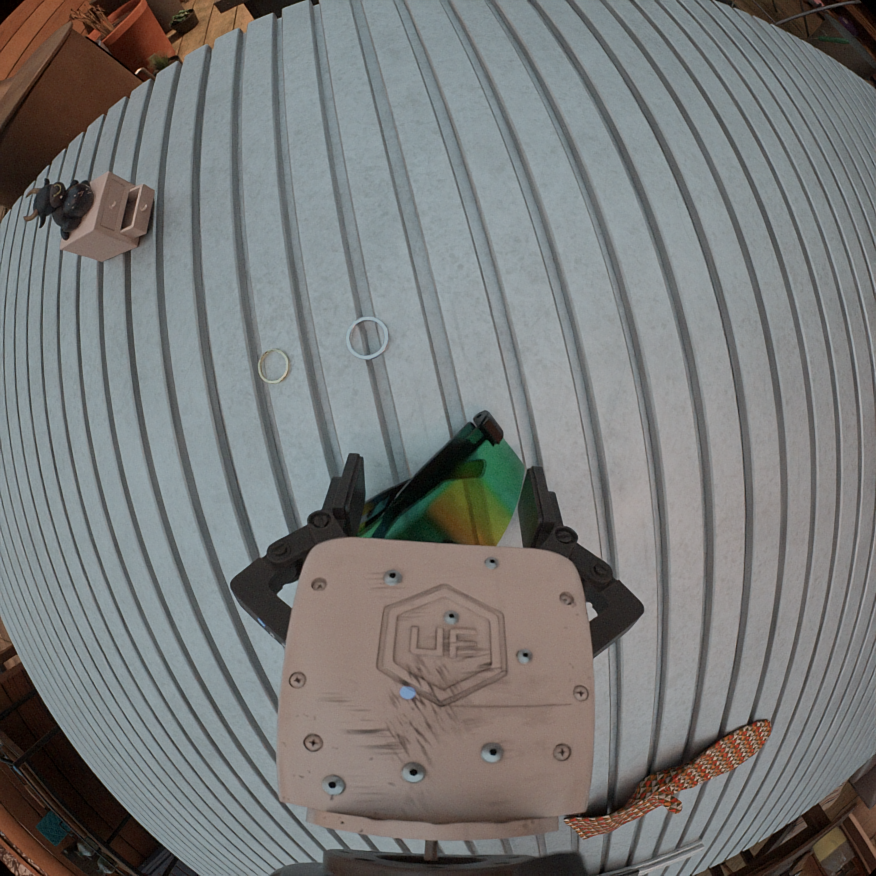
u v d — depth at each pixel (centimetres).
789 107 17.3
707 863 27.9
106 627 27.2
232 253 22.4
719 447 21.8
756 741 23.7
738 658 23.8
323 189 21.7
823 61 14.0
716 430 21.7
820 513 21.6
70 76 21.8
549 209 21.0
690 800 25.4
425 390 22.7
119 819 72.0
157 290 23.3
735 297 20.7
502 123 21.5
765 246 20.0
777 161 18.7
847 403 20.5
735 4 63.1
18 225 23.3
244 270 23.5
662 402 21.8
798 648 22.9
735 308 20.8
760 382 21.1
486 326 22.1
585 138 20.2
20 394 25.2
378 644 11.1
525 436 23.8
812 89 16.0
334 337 22.6
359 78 20.5
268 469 23.8
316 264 22.2
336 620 11.7
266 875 32.5
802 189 19.3
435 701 9.8
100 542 25.7
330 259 22.2
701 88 18.8
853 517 21.4
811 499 22.3
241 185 23.0
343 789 7.5
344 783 7.6
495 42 19.4
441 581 13.1
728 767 24.2
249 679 25.9
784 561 22.4
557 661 11.0
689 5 16.3
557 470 22.7
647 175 20.2
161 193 22.9
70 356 24.1
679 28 17.9
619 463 22.4
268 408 24.6
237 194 22.8
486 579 13.3
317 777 7.7
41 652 29.6
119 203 19.3
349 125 21.0
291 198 23.0
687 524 22.5
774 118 17.9
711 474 22.1
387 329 22.1
